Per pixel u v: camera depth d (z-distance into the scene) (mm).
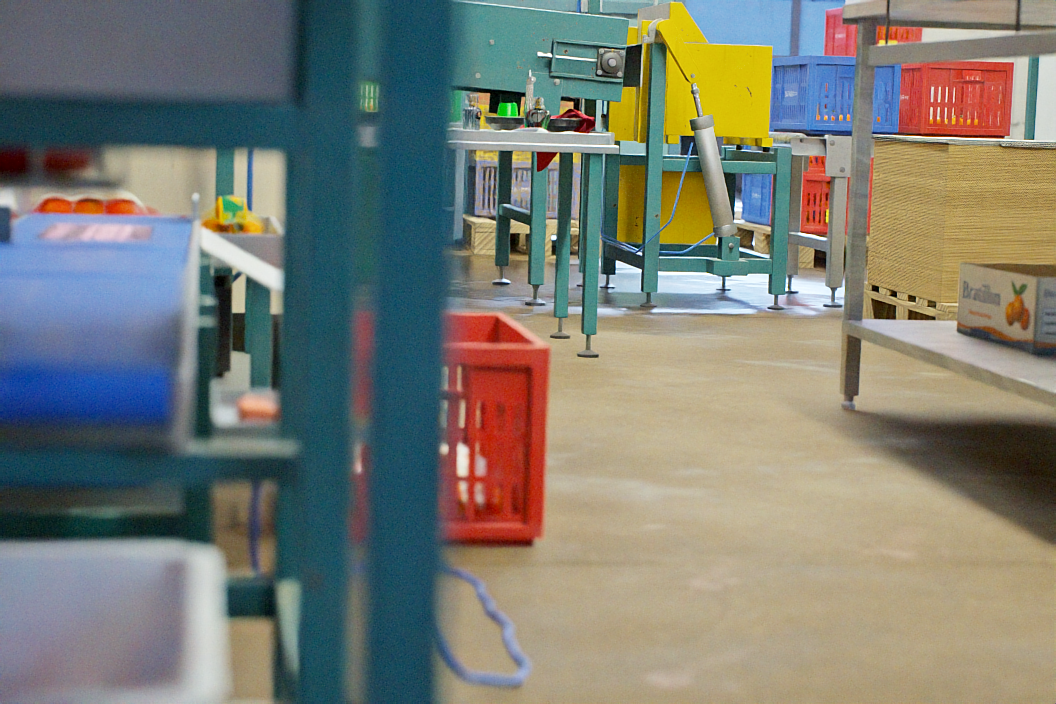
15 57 1549
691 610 2788
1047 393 3640
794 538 3293
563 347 5894
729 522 3407
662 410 4687
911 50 4198
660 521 3396
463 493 3208
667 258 7225
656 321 6734
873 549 3228
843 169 7374
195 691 1116
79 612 1454
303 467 1582
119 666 1457
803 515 3488
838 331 6598
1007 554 3224
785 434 4386
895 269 6417
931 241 6104
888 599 2891
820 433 4417
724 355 5823
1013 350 4252
